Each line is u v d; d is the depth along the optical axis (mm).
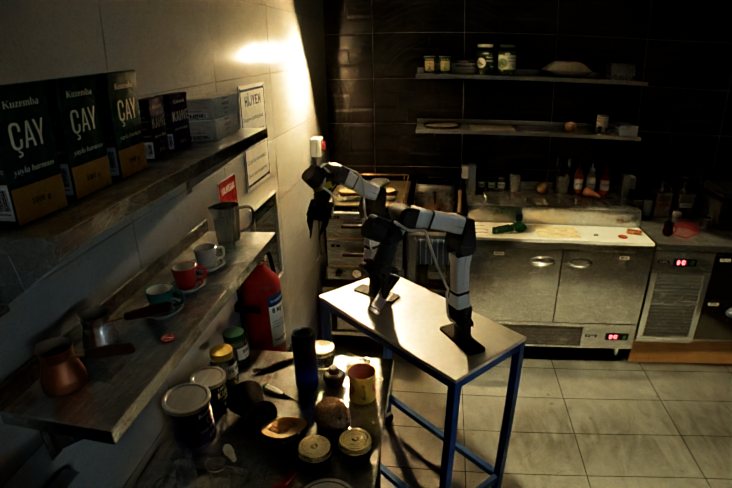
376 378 1613
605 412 2627
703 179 3139
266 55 2118
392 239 1458
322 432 1384
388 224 1439
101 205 744
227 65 1720
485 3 2958
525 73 3071
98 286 1078
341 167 1753
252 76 1973
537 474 2261
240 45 1823
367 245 1994
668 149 3107
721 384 2759
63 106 725
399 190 3216
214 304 1137
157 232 1327
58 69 904
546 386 2884
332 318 3261
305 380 1522
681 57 2870
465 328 1711
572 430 2519
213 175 1667
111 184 867
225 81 1714
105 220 724
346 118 3394
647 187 3232
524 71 3067
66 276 969
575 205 2964
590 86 3047
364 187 1840
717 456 2244
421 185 3174
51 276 925
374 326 1872
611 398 2733
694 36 2806
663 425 2485
